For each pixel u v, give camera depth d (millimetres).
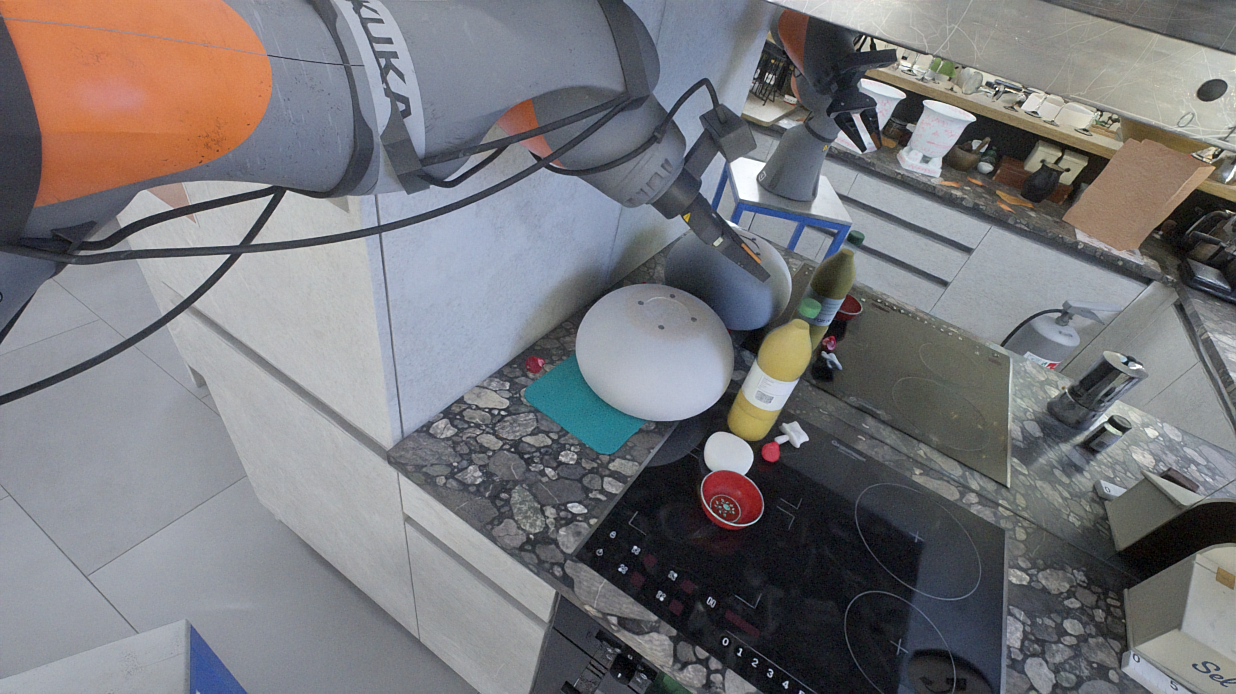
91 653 597
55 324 1969
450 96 391
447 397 892
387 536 1063
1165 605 810
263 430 1149
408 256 657
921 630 773
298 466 1145
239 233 745
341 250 627
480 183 703
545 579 744
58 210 288
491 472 827
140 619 1357
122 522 1517
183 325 1080
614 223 1113
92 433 1691
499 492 805
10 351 1850
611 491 846
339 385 822
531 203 824
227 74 291
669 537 803
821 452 997
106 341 1959
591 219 1018
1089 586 897
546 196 850
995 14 313
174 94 273
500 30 399
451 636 1174
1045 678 761
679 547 794
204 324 1017
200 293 415
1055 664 780
